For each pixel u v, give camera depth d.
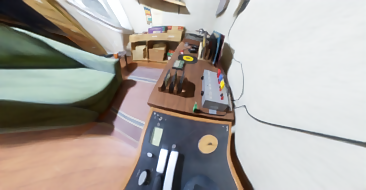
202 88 0.513
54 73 0.821
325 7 0.255
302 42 0.247
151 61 1.882
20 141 0.808
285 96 0.226
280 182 0.231
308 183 0.208
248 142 0.281
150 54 1.723
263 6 0.401
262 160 0.248
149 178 0.182
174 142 0.278
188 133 0.305
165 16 1.306
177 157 0.239
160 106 0.421
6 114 0.548
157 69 1.752
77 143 0.759
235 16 0.599
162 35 1.354
